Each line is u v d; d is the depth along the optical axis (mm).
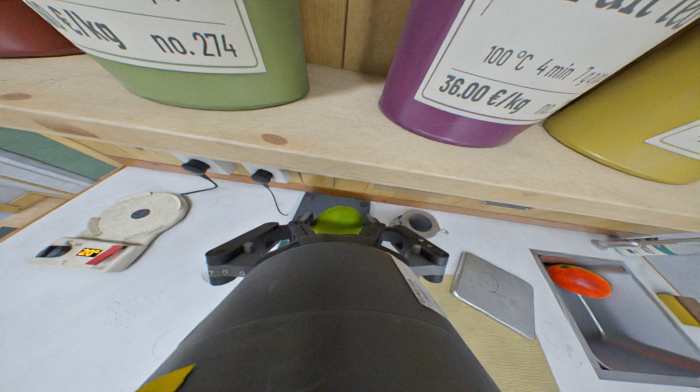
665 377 340
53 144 885
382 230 127
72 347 258
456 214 543
